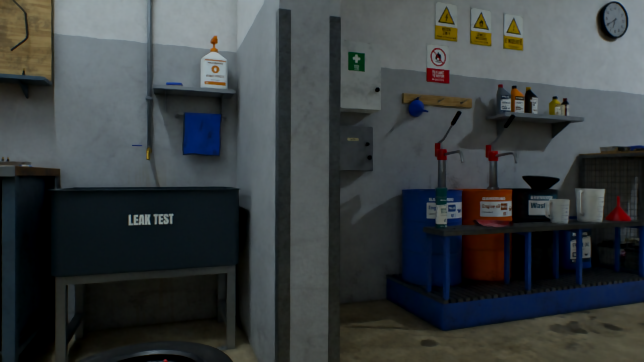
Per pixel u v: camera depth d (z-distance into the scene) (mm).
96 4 2302
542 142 3408
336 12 1654
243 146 2321
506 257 2686
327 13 1641
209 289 2514
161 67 2417
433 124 3051
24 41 2114
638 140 3800
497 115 3096
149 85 2367
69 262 1807
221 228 2026
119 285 2347
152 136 2402
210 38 2510
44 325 2224
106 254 1856
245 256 2254
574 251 3104
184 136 2386
